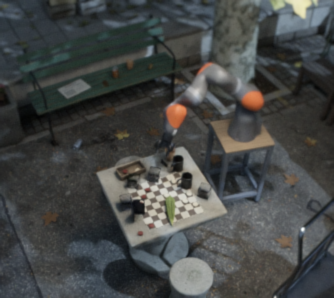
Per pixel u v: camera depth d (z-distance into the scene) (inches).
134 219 115.76
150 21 172.70
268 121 181.99
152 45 179.03
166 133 115.82
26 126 182.07
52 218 153.09
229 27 166.39
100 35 167.45
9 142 172.68
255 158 169.12
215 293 135.59
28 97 179.09
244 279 138.27
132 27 171.03
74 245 146.60
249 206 155.28
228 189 159.96
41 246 146.53
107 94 193.69
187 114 184.87
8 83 169.21
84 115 185.73
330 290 122.45
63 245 146.65
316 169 165.71
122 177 122.50
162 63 177.10
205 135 176.87
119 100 191.31
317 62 180.87
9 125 166.05
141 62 177.72
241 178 163.05
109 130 179.30
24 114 184.44
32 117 185.57
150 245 136.34
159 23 174.77
